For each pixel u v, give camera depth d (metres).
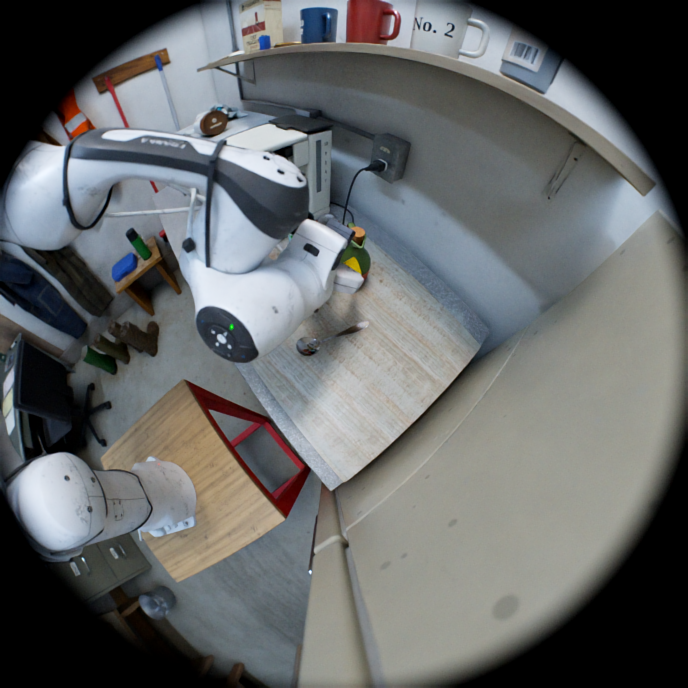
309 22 0.177
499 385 0.327
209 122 0.487
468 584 0.072
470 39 0.137
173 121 0.812
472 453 0.227
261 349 0.224
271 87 0.569
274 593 0.904
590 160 0.155
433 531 0.152
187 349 1.497
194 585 0.847
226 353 0.227
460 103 0.273
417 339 0.576
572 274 0.321
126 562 0.685
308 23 0.179
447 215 0.522
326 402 0.514
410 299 0.619
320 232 0.284
